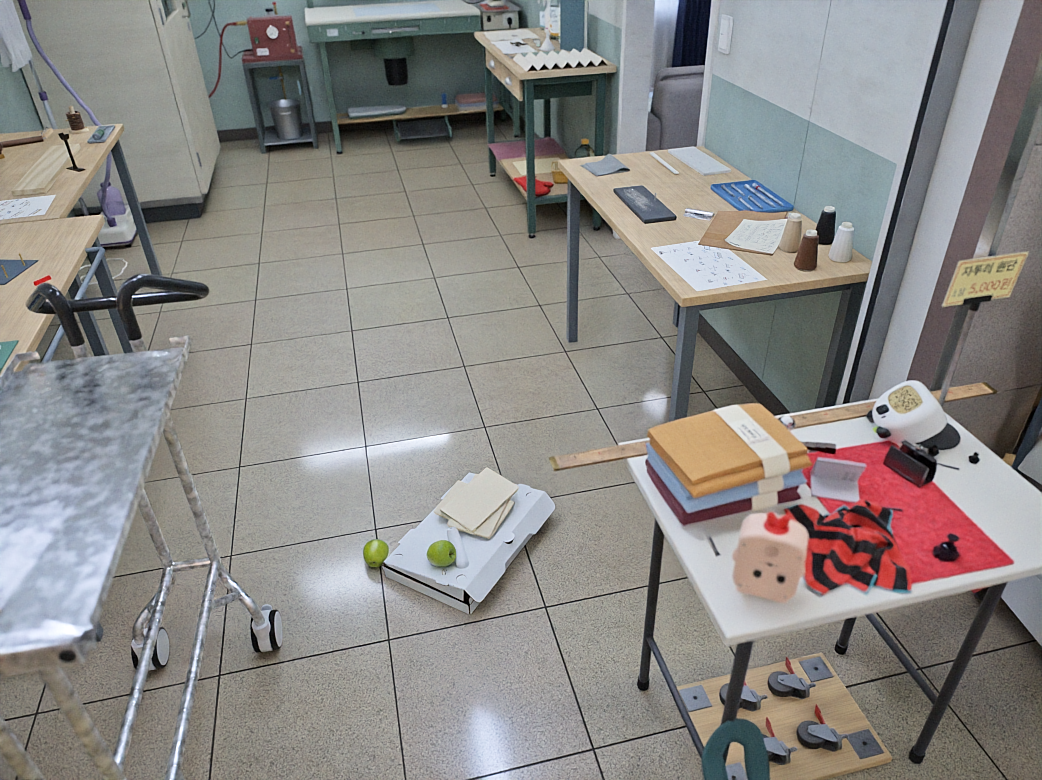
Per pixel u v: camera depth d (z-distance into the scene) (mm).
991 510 1385
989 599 1467
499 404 3001
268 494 2597
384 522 2474
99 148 3235
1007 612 2128
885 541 1283
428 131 5805
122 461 1303
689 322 2104
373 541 2298
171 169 4478
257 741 1861
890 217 1854
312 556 2358
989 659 2006
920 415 1464
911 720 1870
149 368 1546
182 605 2212
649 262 2206
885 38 2004
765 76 2583
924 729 1721
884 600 1224
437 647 2074
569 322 3315
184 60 4550
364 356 3317
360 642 2092
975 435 1987
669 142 4168
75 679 2016
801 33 2352
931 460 1417
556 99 5042
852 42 2131
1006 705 1897
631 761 1800
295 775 1789
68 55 4051
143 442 1346
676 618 2136
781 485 1367
